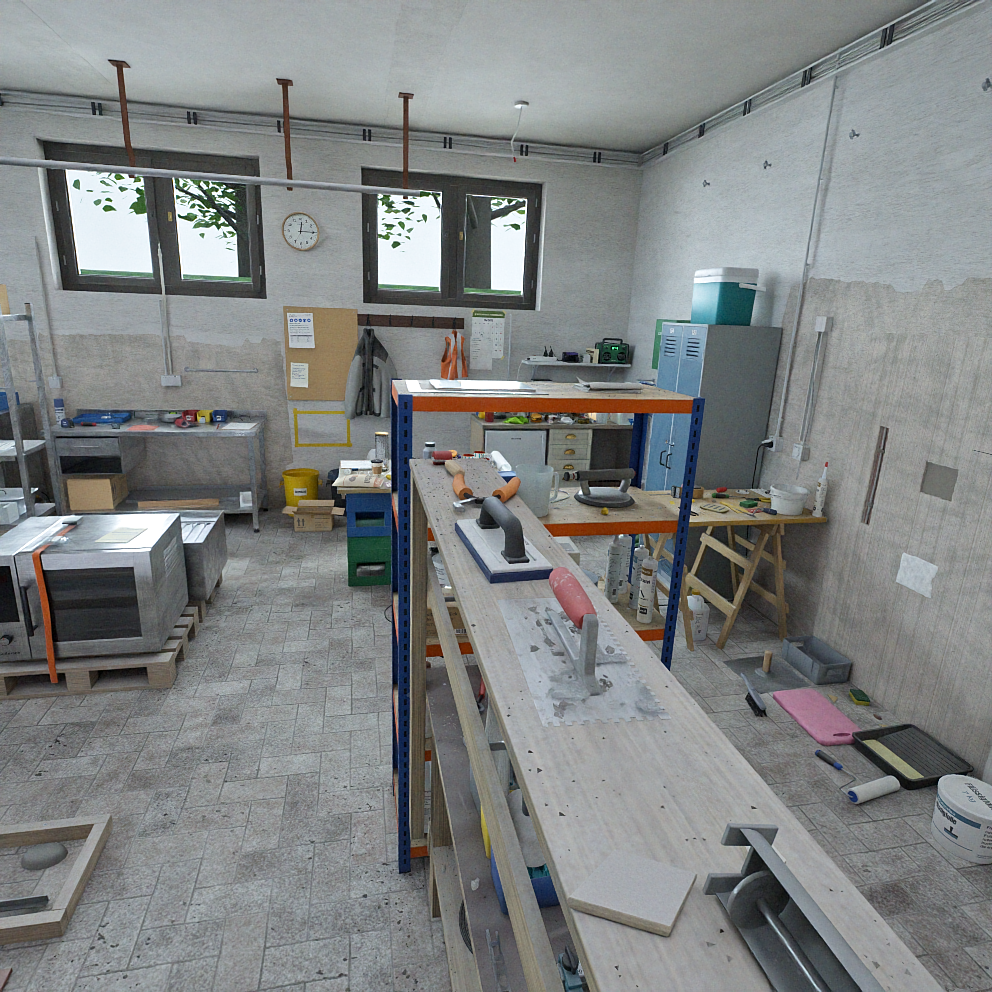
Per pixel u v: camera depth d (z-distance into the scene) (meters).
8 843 2.166
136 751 2.657
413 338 5.735
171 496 5.340
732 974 0.386
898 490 3.072
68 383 5.262
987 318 2.640
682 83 3.979
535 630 0.795
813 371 3.548
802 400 3.744
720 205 4.545
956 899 2.124
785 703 3.133
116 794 2.423
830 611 3.531
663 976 0.383
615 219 5.815
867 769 2.731
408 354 5.764
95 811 2.339
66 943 1.859
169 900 2.005
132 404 5.405
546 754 0.573
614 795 0.527
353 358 5.563
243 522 5.467
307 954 1.856
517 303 5.988
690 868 0.460
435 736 1.585
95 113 4.766
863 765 2.755
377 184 5.451
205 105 4.833
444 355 5.812
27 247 4.947
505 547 0.965
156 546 3.040
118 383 5.339
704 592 3.893
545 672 0.702
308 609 3.956
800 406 3.762
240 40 3.603
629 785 0.539
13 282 4.991
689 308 4.992
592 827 0.493
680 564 2.026
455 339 5.794
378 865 2.162
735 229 4.372
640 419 2.291
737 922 0.398
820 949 0.381
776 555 3.608
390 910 2.002
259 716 2.914
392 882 2.100
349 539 4.211
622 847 0.476
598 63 3.719
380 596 4.175
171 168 5.113
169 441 5.546
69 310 5.122
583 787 0.534
